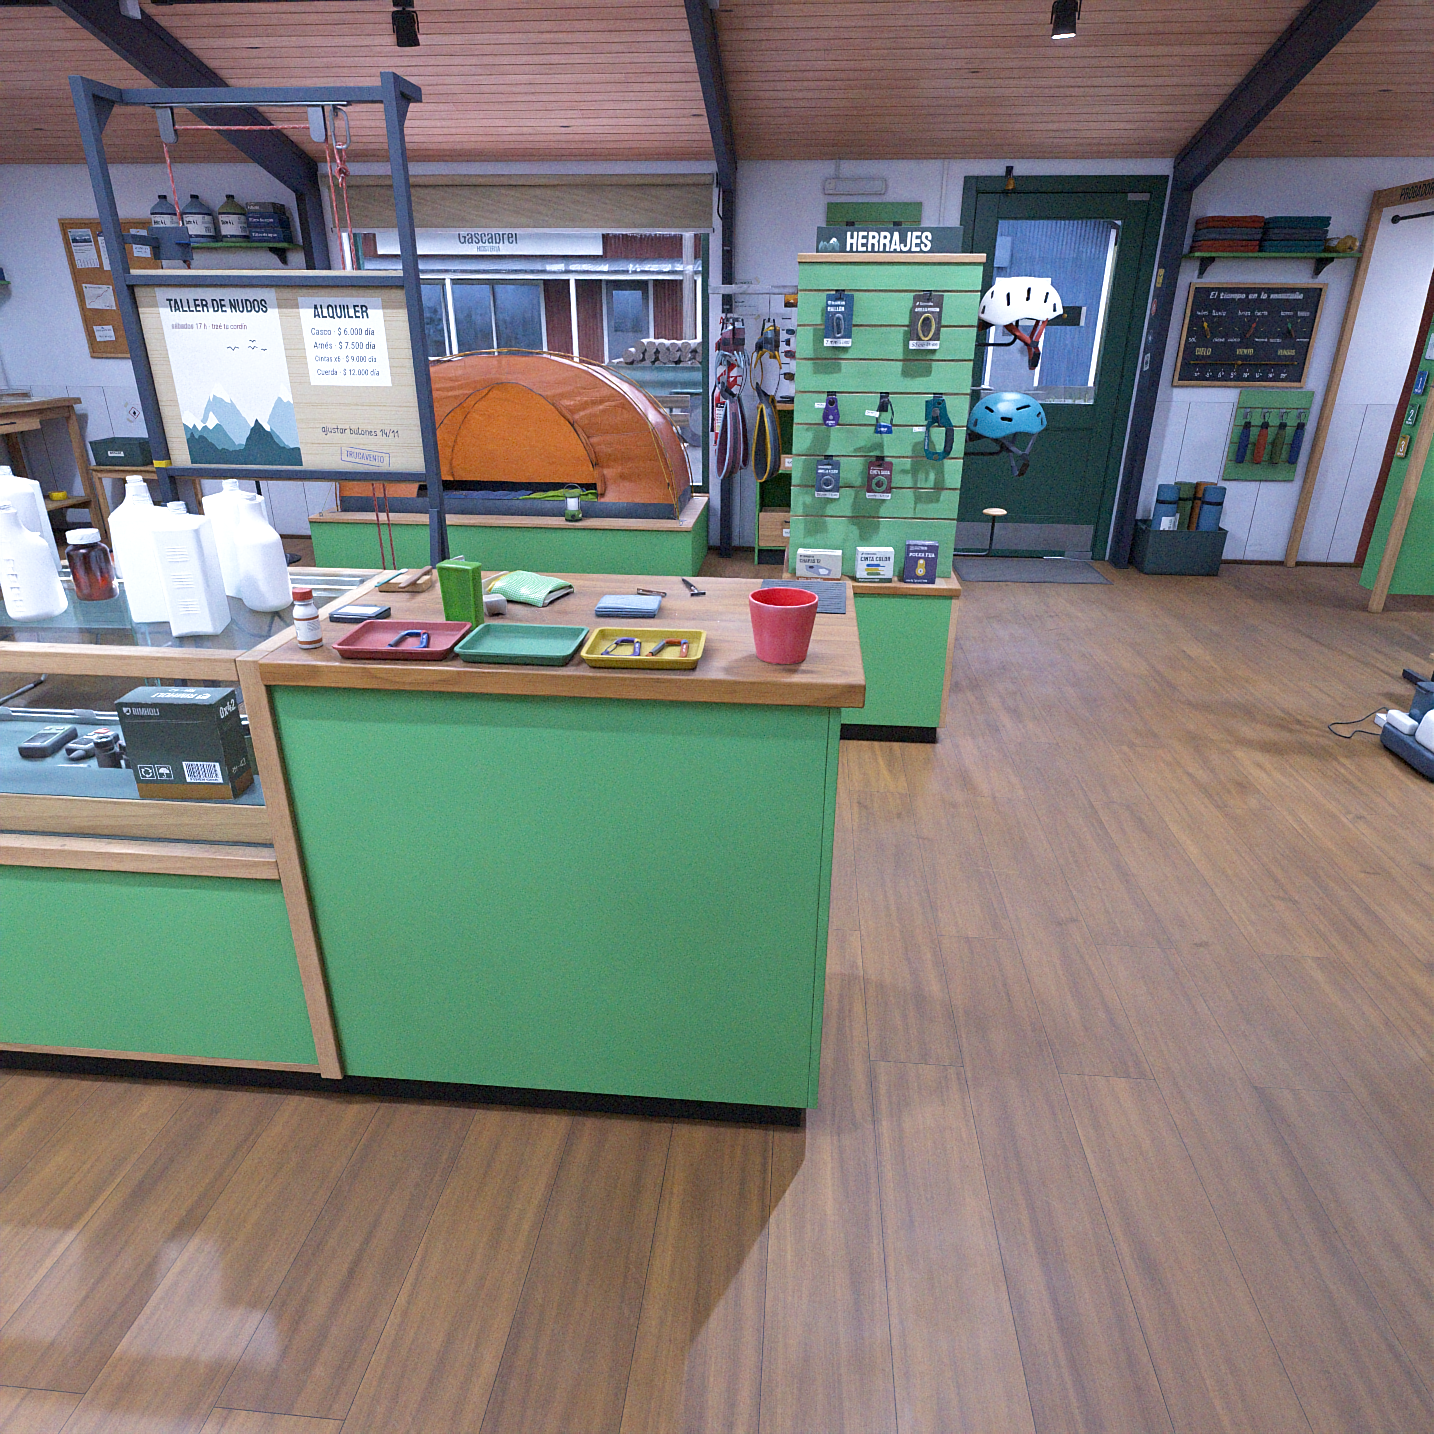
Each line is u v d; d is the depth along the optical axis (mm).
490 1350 1404
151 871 1631
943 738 3460
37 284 5945
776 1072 1699
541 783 1509
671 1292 1490
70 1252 1546
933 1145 1758
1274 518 5844
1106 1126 1802
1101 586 5443
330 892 1630
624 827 1528
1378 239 5224
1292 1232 1595
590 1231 1588
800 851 1516
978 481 5924
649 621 1642
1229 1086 1898
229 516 1685
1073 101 4602
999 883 2575
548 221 5526
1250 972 2231
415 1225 1596
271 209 5467
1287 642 4520
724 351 3060
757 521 5741
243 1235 1576
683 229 5475
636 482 5410
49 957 1744
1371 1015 2095
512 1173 1694
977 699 3816
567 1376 1371
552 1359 1393
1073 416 5716
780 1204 1639
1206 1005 2122
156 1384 1356
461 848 1571
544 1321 1445
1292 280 5337
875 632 3258
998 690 3910
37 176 5699
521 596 1727
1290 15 3881
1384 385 5503
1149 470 5799
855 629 1608
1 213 5799
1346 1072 1936
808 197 5386
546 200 5484
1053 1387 1361
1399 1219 1620
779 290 3128
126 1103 1838
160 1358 1390
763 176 5364
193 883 1648
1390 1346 1419
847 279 2950
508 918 1618
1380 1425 1317
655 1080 1732
